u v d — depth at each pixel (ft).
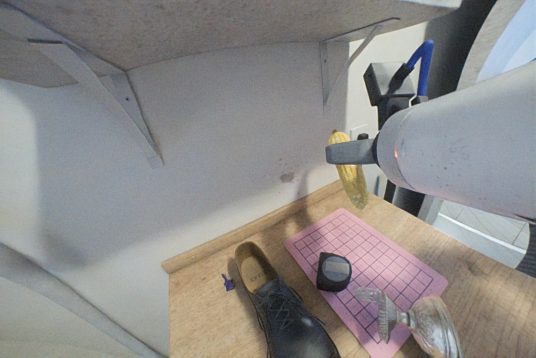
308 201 1.729
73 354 1.203
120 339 1.098
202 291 1.157
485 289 0.793
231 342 0.851
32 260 0.870
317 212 1.675
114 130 0.851
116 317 1.302
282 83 1.194
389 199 2.177
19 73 0.492
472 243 3.497
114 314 1.281
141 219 1.111
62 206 0.844
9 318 0.944
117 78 0.754
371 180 2.270
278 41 0.996
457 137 0.216
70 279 1.008
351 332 0.792
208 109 1.049
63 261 0.947
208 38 0.682
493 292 0.778
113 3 0.298
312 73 1.264
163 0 0.330
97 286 1.120
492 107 0.177
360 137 1.690
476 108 0.194
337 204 1.717
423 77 0.407
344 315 0.867
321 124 1.498
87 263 1.027
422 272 0.947
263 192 1.502
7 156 0.678
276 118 1.284
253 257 1.251
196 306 1.062
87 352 1.281
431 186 0.306
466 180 0.215
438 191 0.295
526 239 3.355
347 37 1.091
